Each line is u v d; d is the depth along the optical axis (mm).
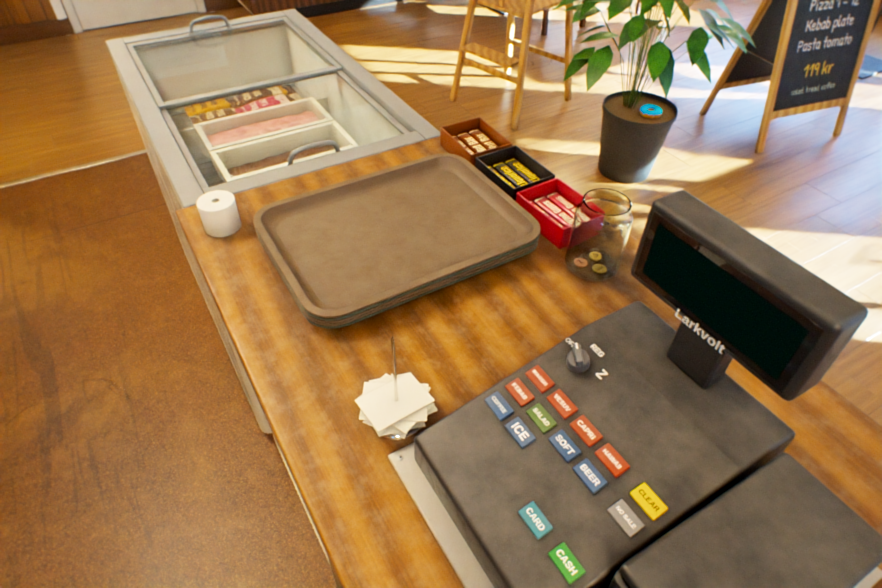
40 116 3257
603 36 2368
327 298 900
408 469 716
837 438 763
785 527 555
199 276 1773
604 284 971
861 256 2479
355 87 1621
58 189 2748
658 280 658
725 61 3951
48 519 1608
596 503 607
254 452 1766
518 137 3166
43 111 3299
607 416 664
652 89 3621
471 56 3948
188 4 4405
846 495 706
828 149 3123
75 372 1974
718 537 547
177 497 1659
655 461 622
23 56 3840
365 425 767
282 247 983
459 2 4736
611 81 3696
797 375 545
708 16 2502
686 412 651
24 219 2578
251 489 1680
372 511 683
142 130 1672
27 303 2205
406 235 1015
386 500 693
